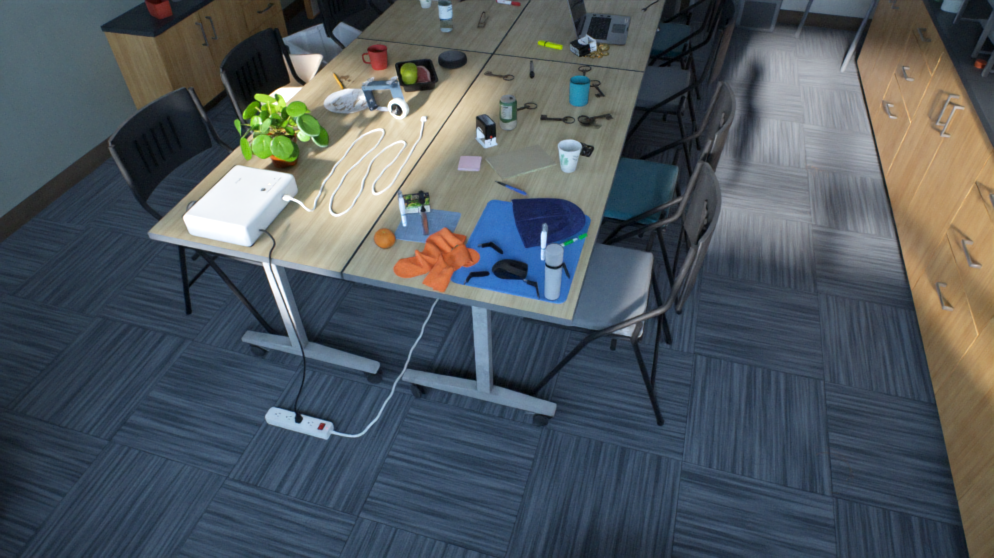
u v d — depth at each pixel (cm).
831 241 310.2
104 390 250.7
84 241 316.9
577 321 212.6
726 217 324.4
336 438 234.2
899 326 270.0
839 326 270.5
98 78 355.4
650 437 233.0
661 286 289.2
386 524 210.5
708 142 218.9
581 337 268.0
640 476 221.9
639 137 379.7
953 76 267.4
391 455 229.0
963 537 204.0
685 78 333.9
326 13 333.9
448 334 270.1
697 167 209.5
